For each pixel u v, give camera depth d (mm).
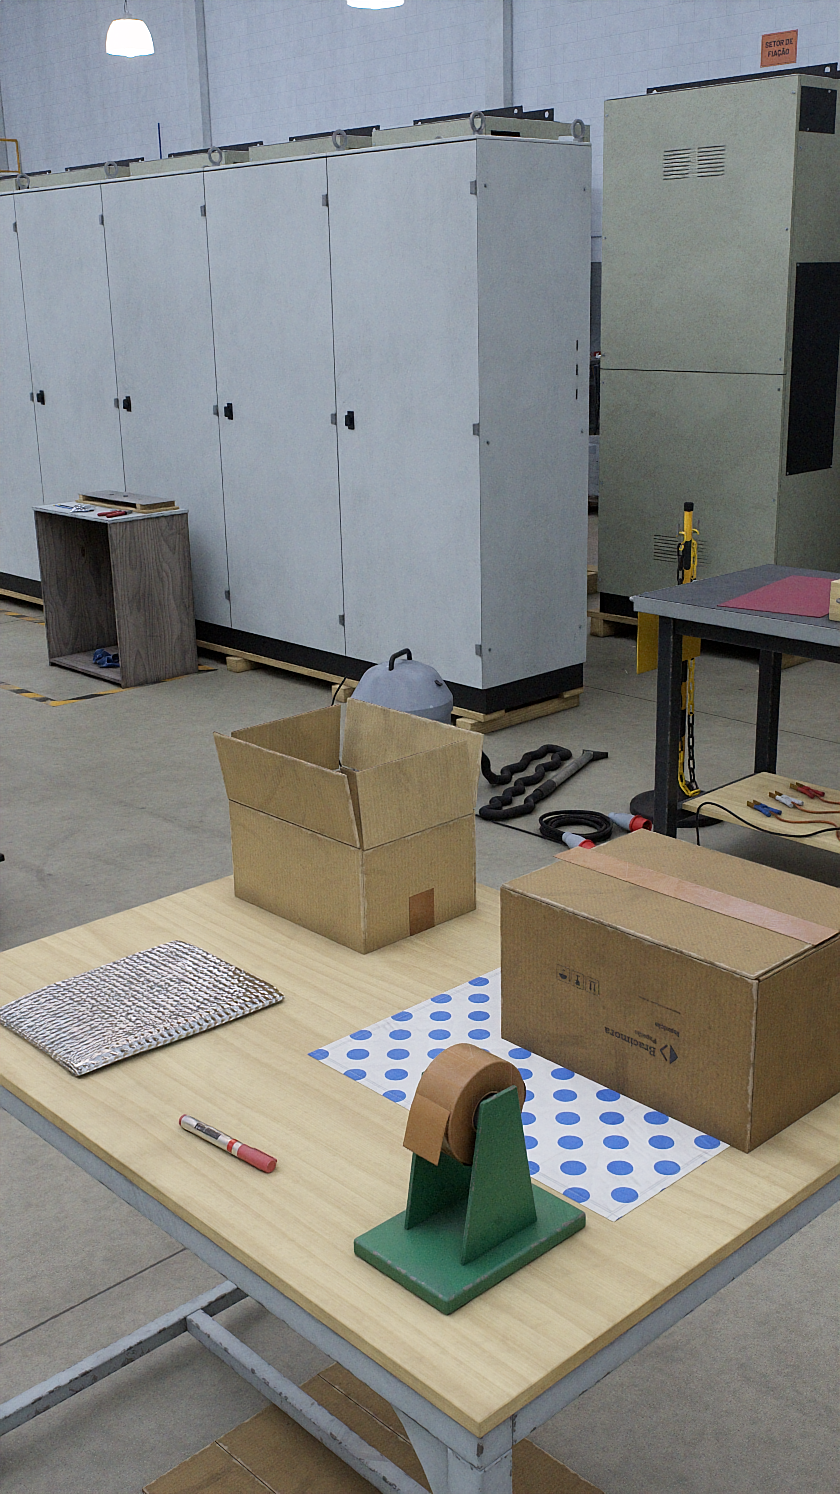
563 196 5409
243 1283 1455
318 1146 1599
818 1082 1642
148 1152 1595
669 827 4344
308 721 2278
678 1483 2155
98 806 5051
